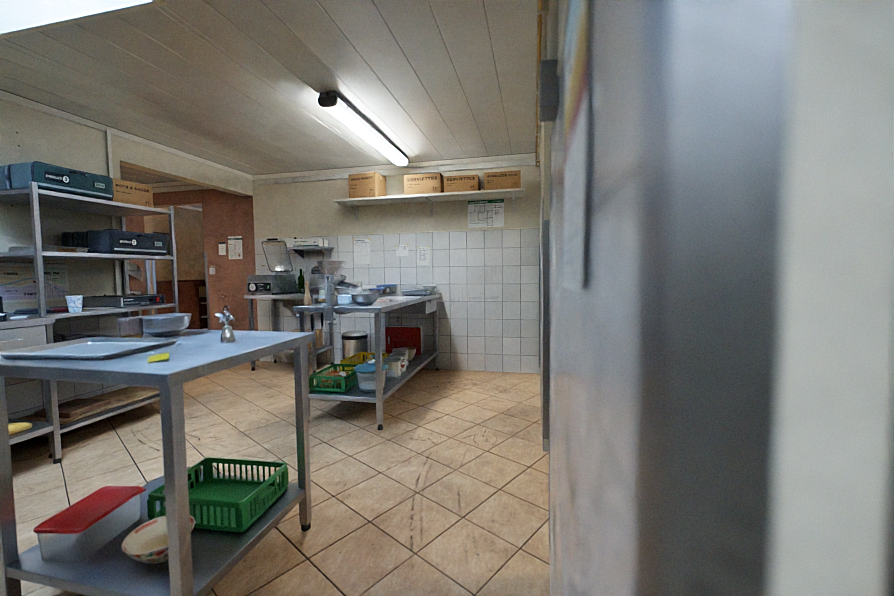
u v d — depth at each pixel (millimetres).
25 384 2722
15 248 2480
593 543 379
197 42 2079
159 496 1441
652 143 187
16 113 2676
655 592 182
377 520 1769
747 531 167
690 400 169
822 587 163
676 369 170
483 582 1409
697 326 167
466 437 2642
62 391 2936
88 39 2041
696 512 171
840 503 160
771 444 163
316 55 2221
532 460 2310
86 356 1194
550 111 939
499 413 3083
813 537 163
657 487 179
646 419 196
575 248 504
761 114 157
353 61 2285
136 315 5466
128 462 2349
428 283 4472
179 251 6819
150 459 2387
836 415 158
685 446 171
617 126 271
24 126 2718
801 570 164
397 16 1889
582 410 465
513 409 3165
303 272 4804
